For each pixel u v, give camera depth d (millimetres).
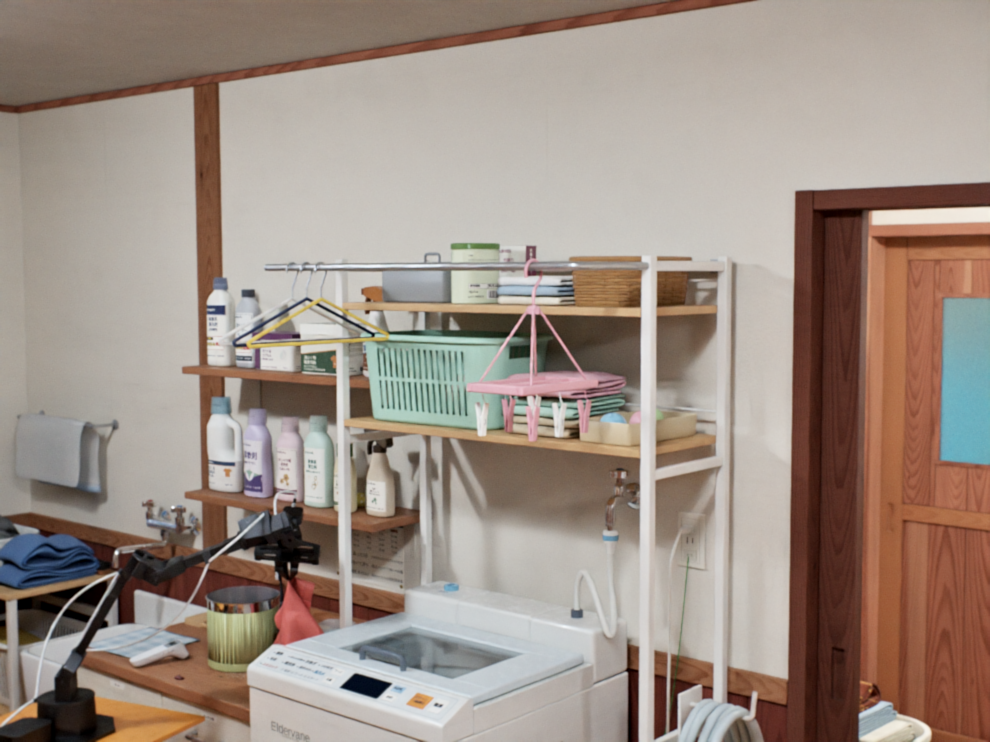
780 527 2695
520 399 2754
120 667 3272
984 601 4707
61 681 2878
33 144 4461
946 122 2420
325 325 3309
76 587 4439
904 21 2461
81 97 4236
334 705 2621
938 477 4790
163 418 4069
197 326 3929
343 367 3029
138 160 4072
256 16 2928
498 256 2878
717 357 2694
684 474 2839
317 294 3572
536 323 3081
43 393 4515
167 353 4035
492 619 2966
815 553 2670
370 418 3050
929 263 4763
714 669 2744
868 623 4899
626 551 2951
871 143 2517
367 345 2990
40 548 4058
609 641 2826
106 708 3091
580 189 2974
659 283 2609
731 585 2779
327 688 2642
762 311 2692
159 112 3987
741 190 2706
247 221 3747
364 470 3493
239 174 3757
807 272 2604
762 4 2650
